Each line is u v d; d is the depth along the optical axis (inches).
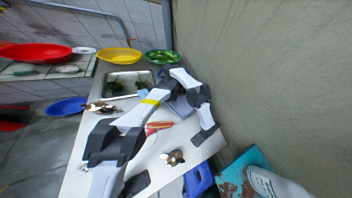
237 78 15.95
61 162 28.40
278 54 9.85
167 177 16.10
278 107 11.11
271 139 12.93
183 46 39.45
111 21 40.34
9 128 28.98
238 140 19.98
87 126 17.58
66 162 28.67
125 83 25.90
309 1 7.22
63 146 30.64
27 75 29.48
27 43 33.36
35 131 31.08
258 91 12.97
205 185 28.17
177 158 15.56
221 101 22.44
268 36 10.29
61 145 30.67
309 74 8.16
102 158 8.40
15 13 30.10
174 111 23.62
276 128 11.93
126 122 9.29
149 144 18.42
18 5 29.14
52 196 24.41
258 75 12.41
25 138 29.52
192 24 26.67
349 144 7.13
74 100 39.12
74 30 38.40
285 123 10.84
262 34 10.78
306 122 9.11
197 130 22.93
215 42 19.06
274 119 11.89
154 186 15.01
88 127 17.53
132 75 28.41
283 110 10.70
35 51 34.92
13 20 31.04
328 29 6.76
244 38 12.97
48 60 32.47
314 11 7.12
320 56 7.38
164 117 22.76
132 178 14.71
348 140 7.13
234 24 13.90
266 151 14.16
